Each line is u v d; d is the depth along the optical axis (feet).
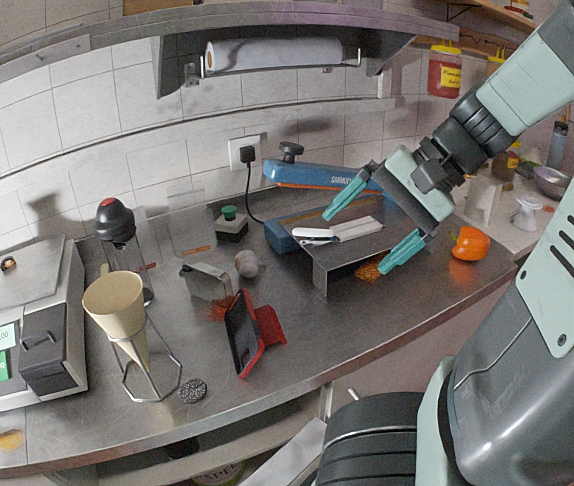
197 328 2.021
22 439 1.209
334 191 3.475
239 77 2.494
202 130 2.518
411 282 2.354
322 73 2.797
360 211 2.750
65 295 1.745
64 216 2.323
